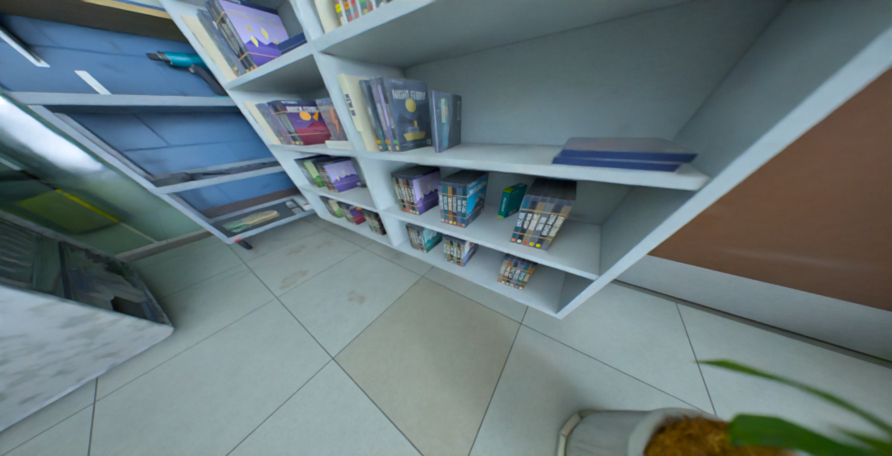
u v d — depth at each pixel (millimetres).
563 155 265
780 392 410
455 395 431
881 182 304
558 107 391
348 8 295
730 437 139
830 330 458
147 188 655
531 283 601
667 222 241
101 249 1051
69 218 1170
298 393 447
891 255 344
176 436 394
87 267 605
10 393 394
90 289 511
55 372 429
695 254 503
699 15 252
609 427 259
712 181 197
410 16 251
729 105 231
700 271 522
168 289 761
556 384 440
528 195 351
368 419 403
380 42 329
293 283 758
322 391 448
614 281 693
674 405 400
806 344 487
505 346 516
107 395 461
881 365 443
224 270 847
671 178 213
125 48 724
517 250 429
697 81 286
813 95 141
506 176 555
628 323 556
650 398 411
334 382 463
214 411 426
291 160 895
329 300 677
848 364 447
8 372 385
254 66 529
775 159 342
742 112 203
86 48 672
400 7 242
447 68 451
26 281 409
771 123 162
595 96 353
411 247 798
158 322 571
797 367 447
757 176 365
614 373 453
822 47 152
